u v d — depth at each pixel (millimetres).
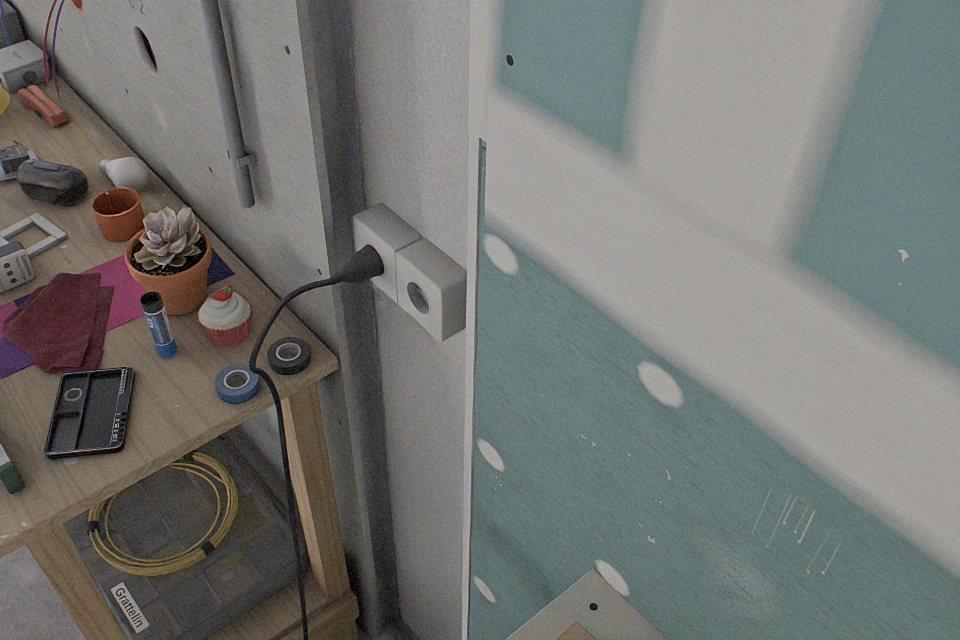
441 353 1082
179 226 1169
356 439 1298
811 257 505
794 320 535
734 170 519
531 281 741
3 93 1523
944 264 442
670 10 502
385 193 1008
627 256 630
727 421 627
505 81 648
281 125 981
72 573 1101
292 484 1688
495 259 768
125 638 1246
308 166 974
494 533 1045
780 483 613
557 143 633
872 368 505
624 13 531
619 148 587
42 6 1549
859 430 534
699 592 757
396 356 1193
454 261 954
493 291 798
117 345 1170
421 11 797
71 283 1240
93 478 1021
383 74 895
